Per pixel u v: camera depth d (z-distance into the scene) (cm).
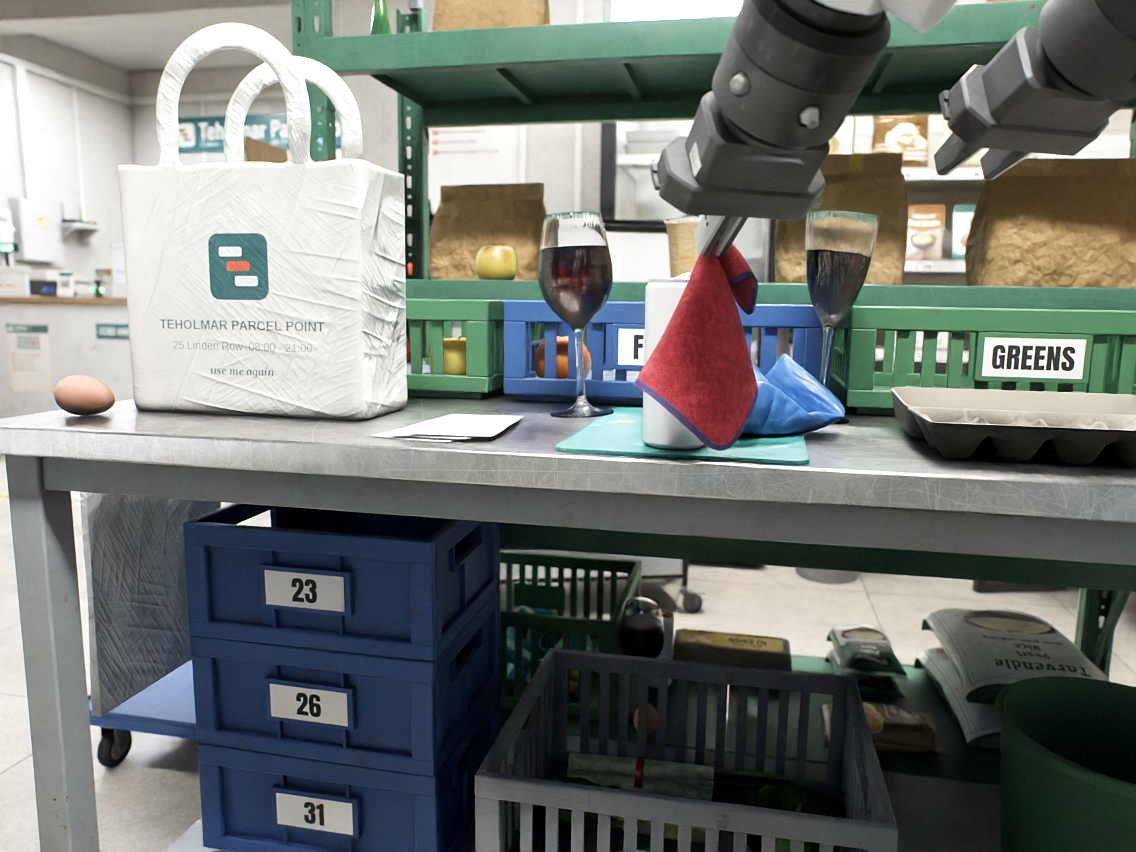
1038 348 90.2
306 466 72.9
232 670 102.6
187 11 491.3
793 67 45.6
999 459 69.1
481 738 117.2
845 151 290.9
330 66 133.6
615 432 78.4
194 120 694.0
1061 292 116.9
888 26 46.6
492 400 105.0
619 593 259.6
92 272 672.9
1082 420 73.5
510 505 72.2
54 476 81.6
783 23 44.6
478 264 143.4
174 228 86.3
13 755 162.2
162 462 75.9
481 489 72.6
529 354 110.9
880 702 156.3
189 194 85.4
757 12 45.3
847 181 147.3
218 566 100.7
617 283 129.4
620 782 118.9
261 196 83.8
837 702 117.6
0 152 586.4
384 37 131.1
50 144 627.3
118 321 479.3
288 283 84.6
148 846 135.8
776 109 48.0
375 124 351.7
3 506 352.7
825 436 80.0
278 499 76.8
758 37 45.9
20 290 486.5
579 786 89.9
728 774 117.8
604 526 70.8
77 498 368.7
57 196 635.6
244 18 502.1
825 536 67.2
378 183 85.8
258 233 84.5
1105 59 49.5
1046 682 104.3
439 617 97.0
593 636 174.1
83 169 659.1
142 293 88.1
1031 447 66.7
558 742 127.4
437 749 98.7
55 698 85.0
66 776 86.5
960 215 282.1
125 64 681.3
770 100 47.7
